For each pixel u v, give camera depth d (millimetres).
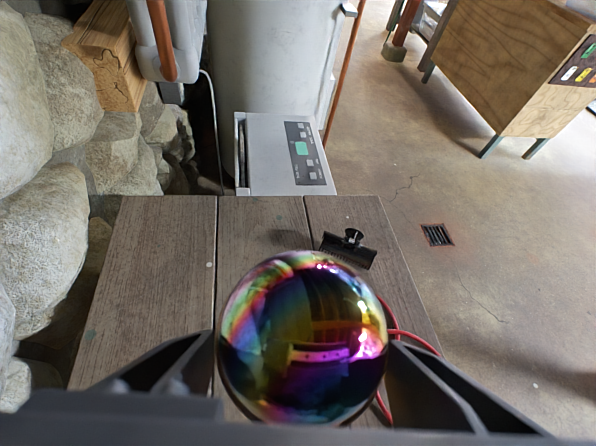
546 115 1801
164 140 869
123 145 542
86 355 323
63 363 434
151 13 367
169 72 426
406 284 438
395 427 87
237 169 778
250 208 484
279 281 70
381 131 2092
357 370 64
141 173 631
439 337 1212
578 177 2096
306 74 1028
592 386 1178
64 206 353
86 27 408
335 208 511
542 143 2012
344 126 2063
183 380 68
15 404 296
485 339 1236
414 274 1385
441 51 2397
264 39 908
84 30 402
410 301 421
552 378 1175
